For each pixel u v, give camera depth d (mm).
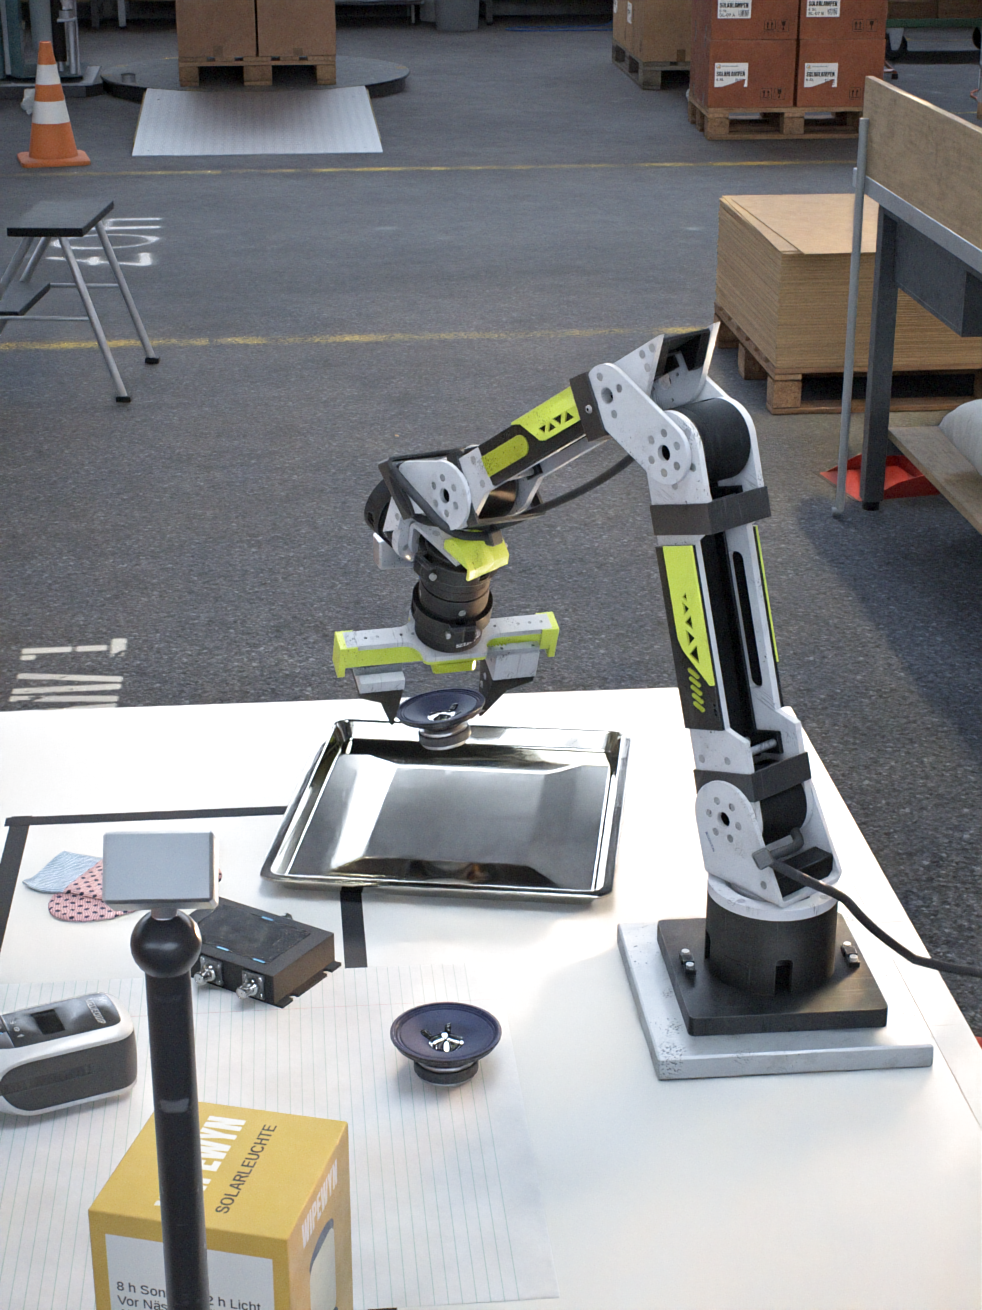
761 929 1533
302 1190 1109
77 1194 1388
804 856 1557
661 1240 1346
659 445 1498
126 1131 1453
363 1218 1365
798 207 6119
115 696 3971
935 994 1624
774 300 5657
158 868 834
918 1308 1286
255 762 1997
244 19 11078
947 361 5727
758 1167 1417
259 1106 1480
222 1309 1097
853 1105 1483
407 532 1756
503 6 15240
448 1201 1382
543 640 1828
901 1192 1392
